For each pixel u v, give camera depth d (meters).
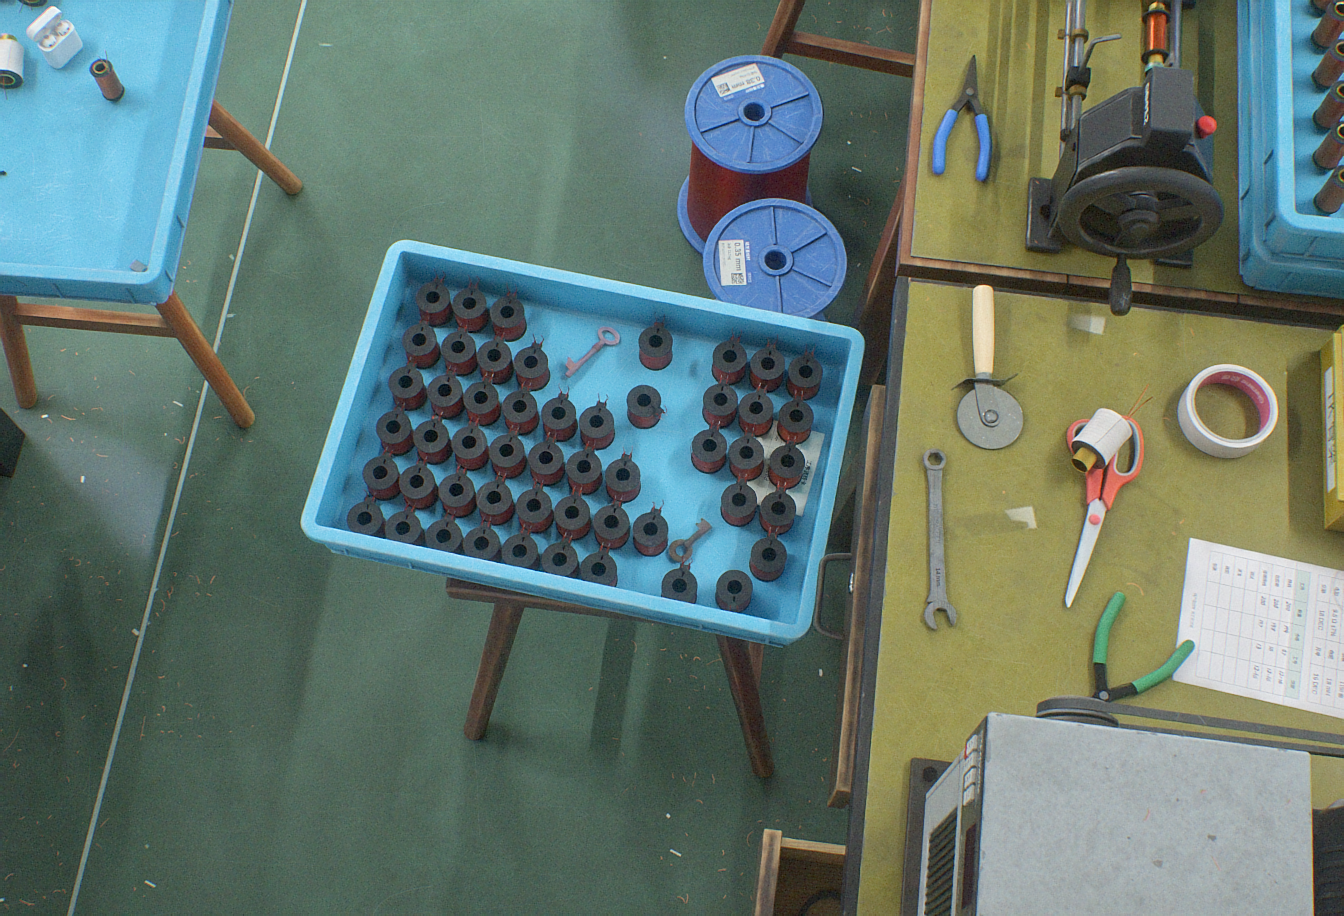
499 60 2.702
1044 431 1.662
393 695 2.305
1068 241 1.756
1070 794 1.192
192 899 2.198
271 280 2.546
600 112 2.667
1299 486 1.643
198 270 2.551
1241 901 1.165
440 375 1.864
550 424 1.843
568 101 2.674
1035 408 1.672
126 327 2.264
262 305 2.530
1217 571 1.608
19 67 2.026
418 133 2.648
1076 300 1.720
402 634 2.338
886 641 1.579
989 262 1.745
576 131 2.653
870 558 1.669
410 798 2.252
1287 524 1.628
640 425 1.876
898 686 1.562
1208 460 1.652
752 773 2.270
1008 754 1.202
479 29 2.725
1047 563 1.610
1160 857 1.176
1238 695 1.563
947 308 1.713
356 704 2.299
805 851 1.584
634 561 1.824
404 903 2.200
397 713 2.295
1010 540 1.618
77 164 2.005
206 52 1.987
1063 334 1.703
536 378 1.871
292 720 2.290
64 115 2.031
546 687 2.312
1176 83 1.546
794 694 2.312
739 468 1.831
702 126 2.336
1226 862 1.175
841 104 2.678
